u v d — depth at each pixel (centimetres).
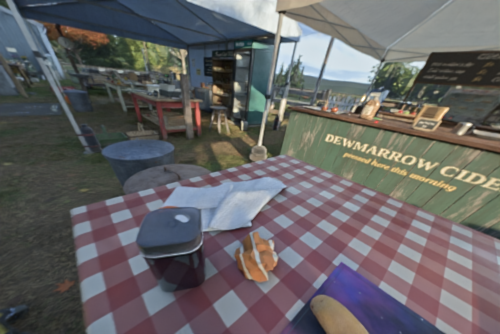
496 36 236.0
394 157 155.9
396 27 255.7
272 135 387.1
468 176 127.9
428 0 203.9
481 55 253.8
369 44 275.4
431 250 30.4
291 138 228.0
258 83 384.7
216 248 26.6
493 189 121.7
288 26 301.0
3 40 921.5
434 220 38.1
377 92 325.5
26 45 971.8
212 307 19.7
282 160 60.3
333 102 491.8
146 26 508.9
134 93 311.8
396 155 154.3
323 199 41.2
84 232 26.8
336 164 196.8
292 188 44.3
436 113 154.7
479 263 28.8
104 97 636.4
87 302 19.1
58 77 1036.1
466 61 264.8
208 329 17.9
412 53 308.8
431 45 287.9
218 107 333.6
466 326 20.4
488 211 127.0
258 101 412.5
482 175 122.9
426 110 158.5
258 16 261.1
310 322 19.3
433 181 142.7
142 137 266.1
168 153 120.0
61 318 77.3
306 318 19.6
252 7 249.3
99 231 27.3
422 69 299.4
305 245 28.7
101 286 20.5
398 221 36.6
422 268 26.9
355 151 177.5
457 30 248.5
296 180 48.3
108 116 395.2
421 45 295.1
